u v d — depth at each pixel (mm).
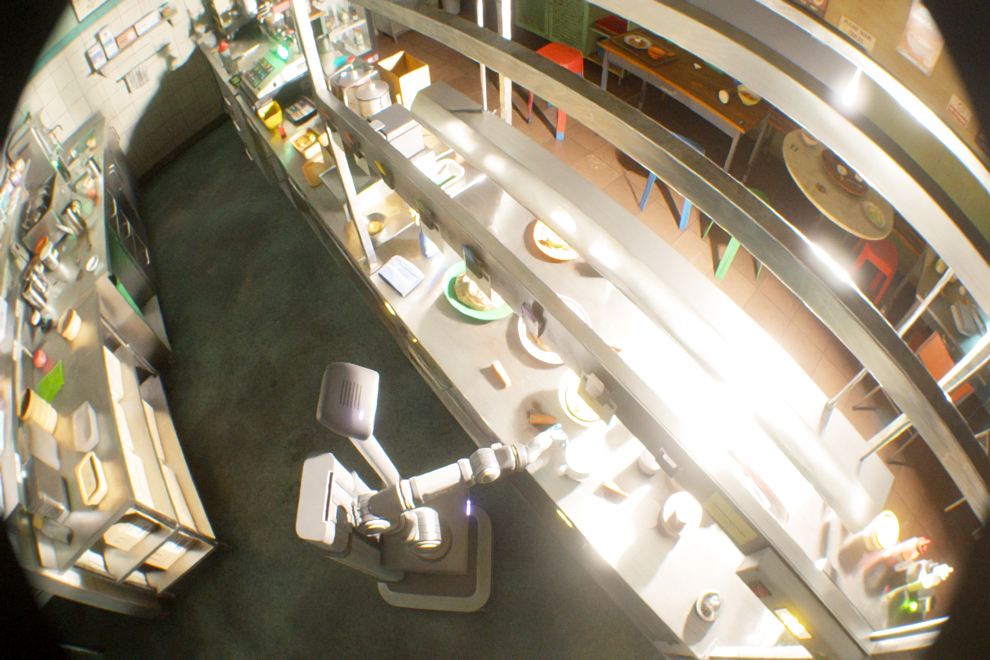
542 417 1329
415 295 1579
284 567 1946
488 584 1747
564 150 3301
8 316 1193
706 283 865
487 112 1154
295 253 2911
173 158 3664
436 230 892
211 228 3109
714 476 566
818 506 1143
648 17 565
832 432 694
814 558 1065
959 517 1712
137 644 1631
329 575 1937
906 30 1677
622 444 1299
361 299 2701
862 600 962
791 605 470
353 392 955
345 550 1130
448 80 3866
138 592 1575
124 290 2184
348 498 1173
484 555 1785
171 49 2965
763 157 3307
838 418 706
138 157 3337
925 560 1650
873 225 1932
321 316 2653
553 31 3943
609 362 658
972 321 1518
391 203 1805
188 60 3171
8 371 1049
